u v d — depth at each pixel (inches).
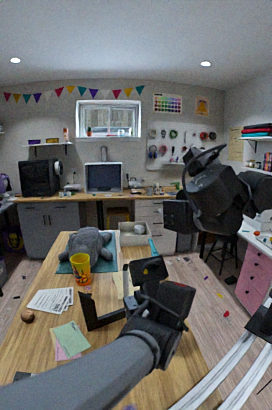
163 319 10.09
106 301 25.38
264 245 51.98
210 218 11.46
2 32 36.04
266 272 49.17
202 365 15.46
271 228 62.38
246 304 56.92
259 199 10.35
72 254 31.00
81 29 43.77
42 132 91.56
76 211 83.80
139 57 65.98
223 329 52.36
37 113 88.13
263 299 49.51
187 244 102.50
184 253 102.58
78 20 38.98
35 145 84.50
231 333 50.30
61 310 22.58
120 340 6.70
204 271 85.67
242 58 57.70
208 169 11.35
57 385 3.15
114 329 20.55
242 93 84.43
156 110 98.27
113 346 6.06
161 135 101.87
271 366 35.83
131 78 90.75
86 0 31.01
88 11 35.51
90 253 31.63
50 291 26.06
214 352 44.26
